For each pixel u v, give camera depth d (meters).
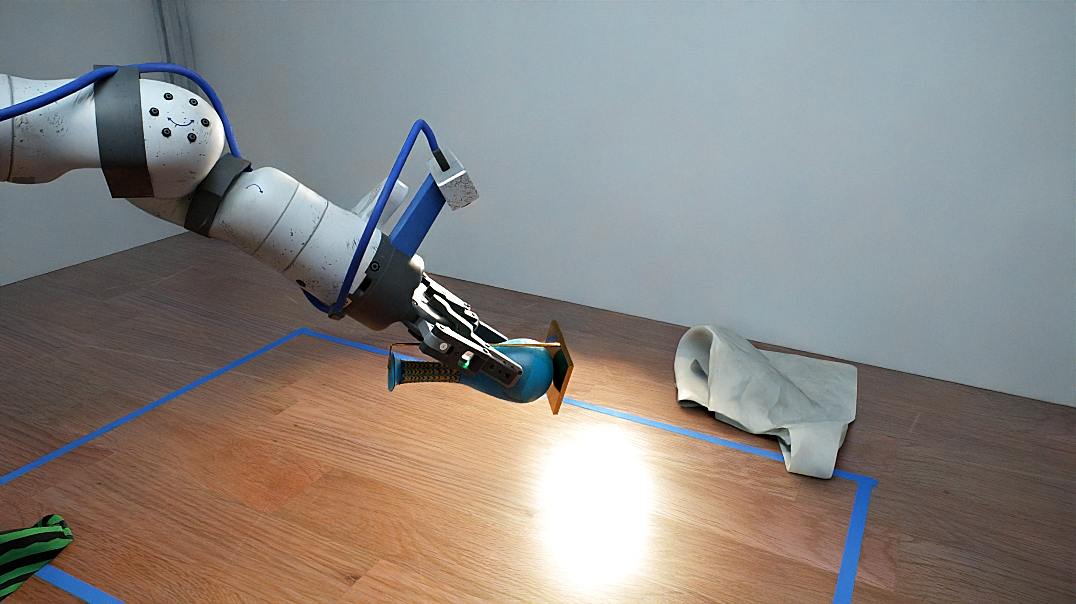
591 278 1.259
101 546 0.724
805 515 0.781
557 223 1.255
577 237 1.246
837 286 1.081
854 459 0.876
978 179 0.962
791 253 1.096
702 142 1.103
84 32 1.359
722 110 1.076
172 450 0.870
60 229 1.384
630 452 0.879
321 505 0.782
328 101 1.391
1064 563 0.727
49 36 1.310
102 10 1.380
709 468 0.853
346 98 1.370
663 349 1.131
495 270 1.342
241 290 1.317
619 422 0.939
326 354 1.097
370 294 0.628
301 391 0.997
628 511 0.781
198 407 0.957
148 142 0.535
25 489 0.802
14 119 0.500
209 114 0.563
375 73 1.324
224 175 0.606
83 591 0.672
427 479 0.825
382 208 0.564
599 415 0.954
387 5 1.270
